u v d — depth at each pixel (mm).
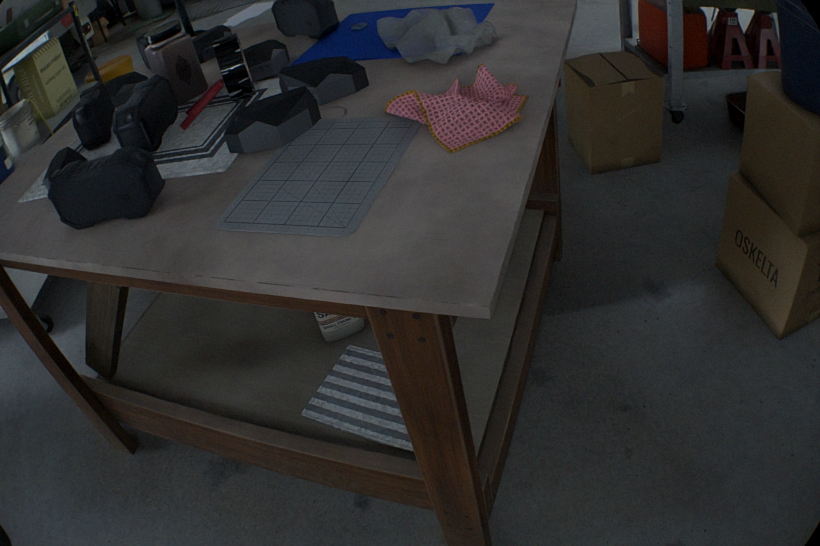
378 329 703
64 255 833
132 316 1988
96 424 1448
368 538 1233
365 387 1265
